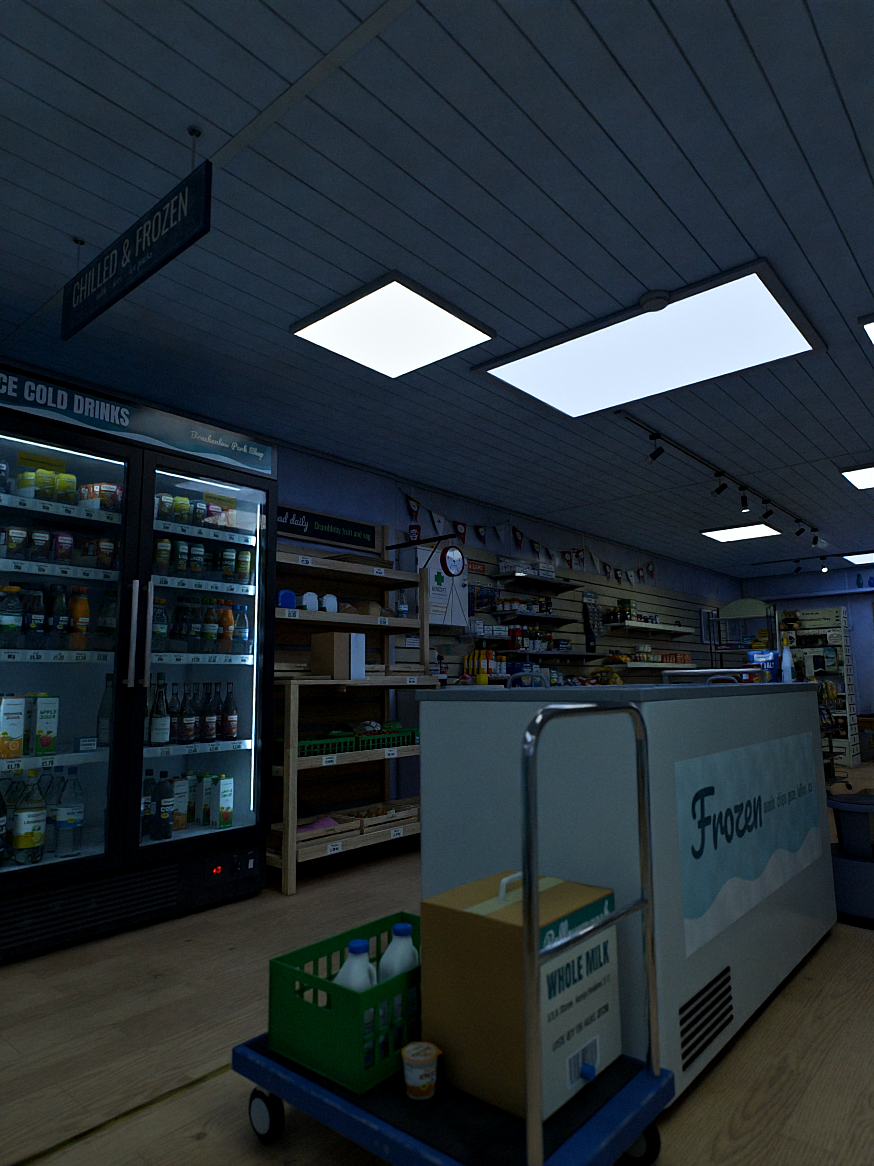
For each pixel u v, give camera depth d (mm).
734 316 2842
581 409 3791
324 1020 1352
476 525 5624
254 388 3491
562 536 6659
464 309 2782
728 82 1741
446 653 4202
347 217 2224
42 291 2612
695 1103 1524
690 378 3421
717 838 1774
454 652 4186
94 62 1660
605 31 1600
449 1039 1311
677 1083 1477
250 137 1890
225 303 2719
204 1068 1692
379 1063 1319
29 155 1946
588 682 6279
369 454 4520
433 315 2755
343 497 4577
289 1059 1402
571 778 1629
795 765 2340
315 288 2619
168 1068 1695
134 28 1576
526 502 5794
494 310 2793
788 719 2337
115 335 2946
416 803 4544
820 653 7543
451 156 1973
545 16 1562
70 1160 1369
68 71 1683
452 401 3689
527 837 1087
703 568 9291
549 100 1788
